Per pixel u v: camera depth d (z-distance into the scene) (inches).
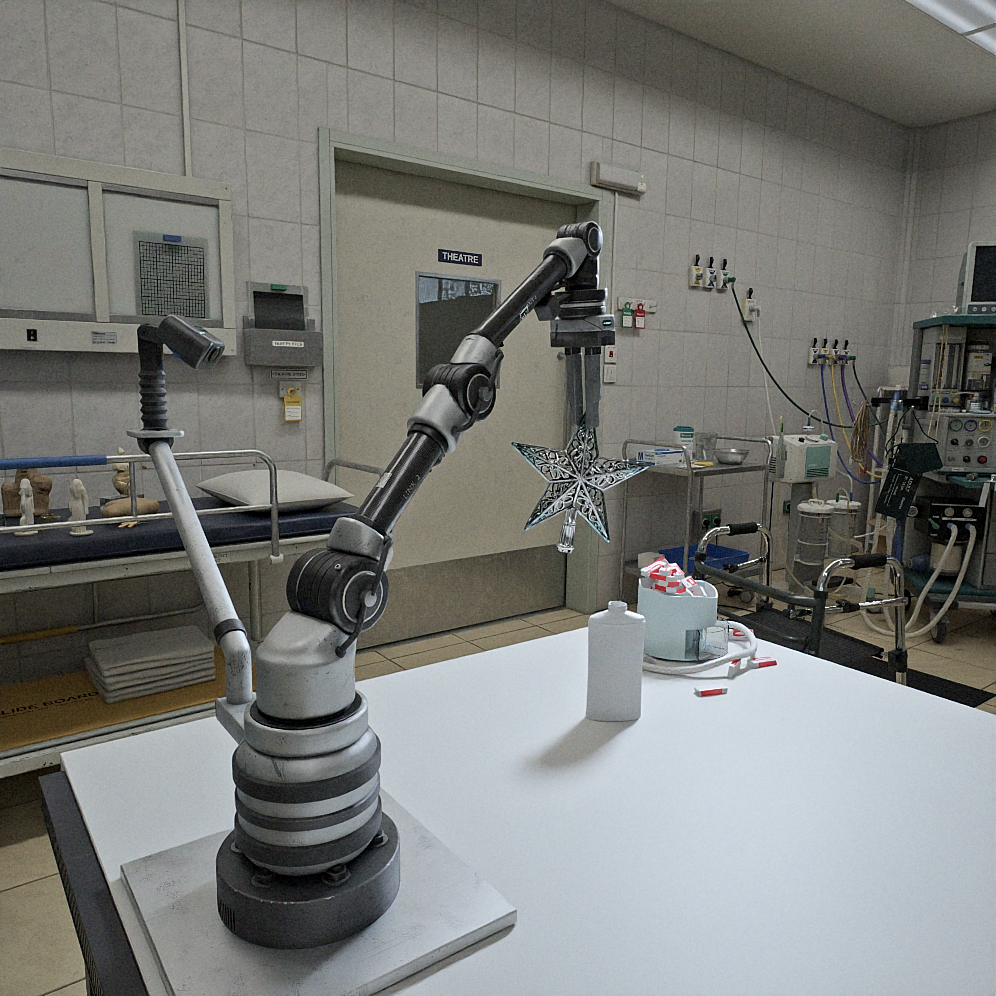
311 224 117.69
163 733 44.65
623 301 157.98
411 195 134.06
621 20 148.76
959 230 209.28
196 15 104.54
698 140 165.70
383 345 134.56
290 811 27.38
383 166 128.47
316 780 27.38
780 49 165.46
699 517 179.21
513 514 156.78
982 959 28.07
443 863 32.18
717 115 168.26
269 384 117.07
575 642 61.03
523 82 137.23
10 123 93.89
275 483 89.85
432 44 125.81
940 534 149.66
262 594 120.61
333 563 29.06
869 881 32.36
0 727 85.03
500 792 38.86
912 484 146.76
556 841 34.82
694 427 177.04
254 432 116.65
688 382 173.81
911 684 127.57
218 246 107.31
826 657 86.41
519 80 136.68
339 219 126.88
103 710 89.66
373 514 30.47
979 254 149.14
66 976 63.77
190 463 111.62
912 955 28.21
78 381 101.78
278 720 27.97
